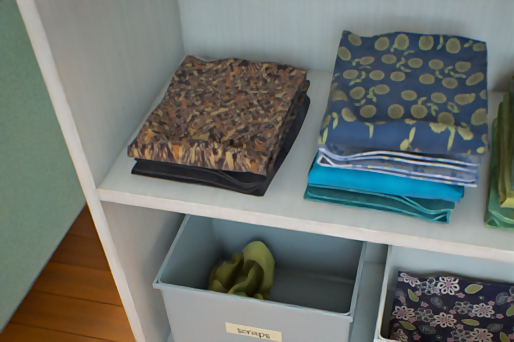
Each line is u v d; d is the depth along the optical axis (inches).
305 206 26.09
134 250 32.11
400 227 25.29
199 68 30.28
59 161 38.91
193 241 37.59
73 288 46.61
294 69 29.46
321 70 33.50
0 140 32.80
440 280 39.05
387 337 39.83
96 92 25.41
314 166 25.00
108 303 45.70
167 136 26.54
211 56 34.26
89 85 24.76
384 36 27.18
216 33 33.11
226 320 33.88
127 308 33.65
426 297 38.79
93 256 48.86
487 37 30.20
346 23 31.16
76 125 24.28
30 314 44.92
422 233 25.06
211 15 32.37
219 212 26.22
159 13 30.28
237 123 27.02
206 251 40.79
